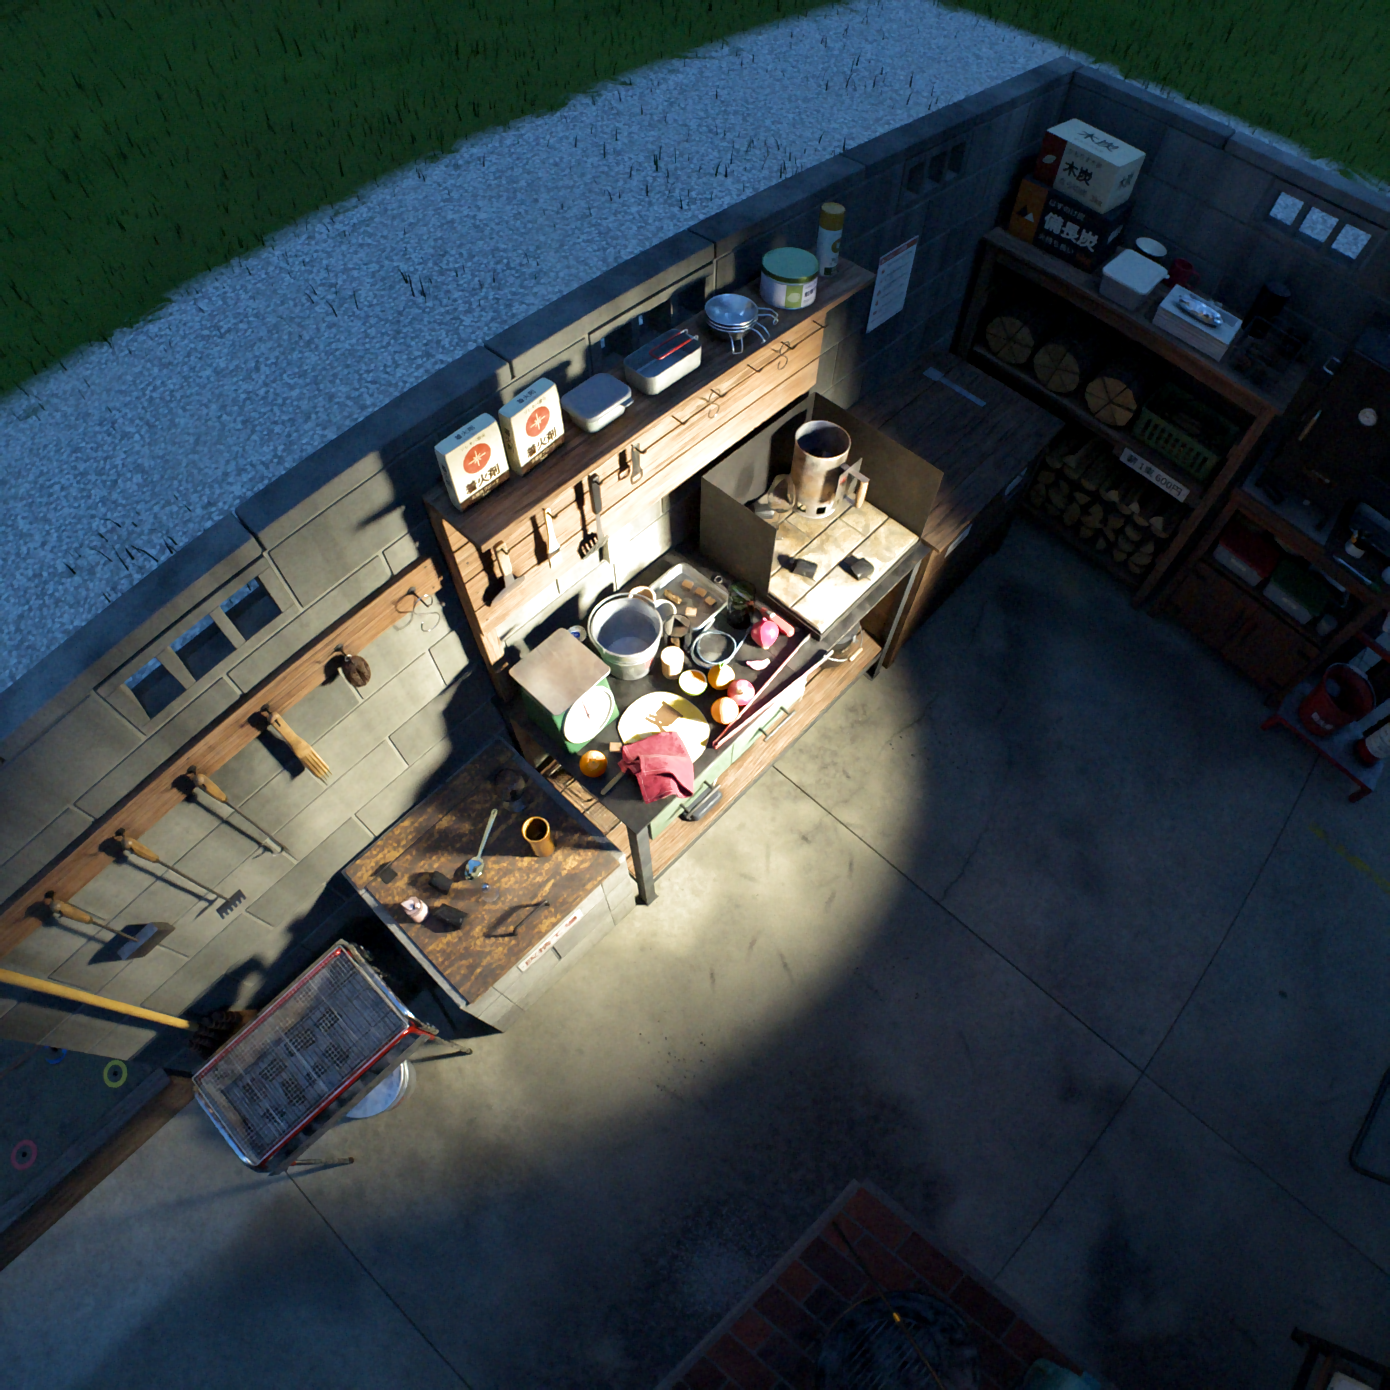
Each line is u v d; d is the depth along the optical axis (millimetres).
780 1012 2738
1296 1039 2628
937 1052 2666
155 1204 2348
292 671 1677
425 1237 2357
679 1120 2565
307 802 2037
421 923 2271
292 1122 2017
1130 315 2628
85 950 1673
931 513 2735
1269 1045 2623
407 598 1823
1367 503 2767
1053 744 3217
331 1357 2159
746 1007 2746
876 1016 2728
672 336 1804
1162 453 2983
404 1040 2053
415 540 1758
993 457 2869
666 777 2182
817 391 2718
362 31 6855
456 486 1570
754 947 2845
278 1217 2358
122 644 1314
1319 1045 2612
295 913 2311
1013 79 2424
